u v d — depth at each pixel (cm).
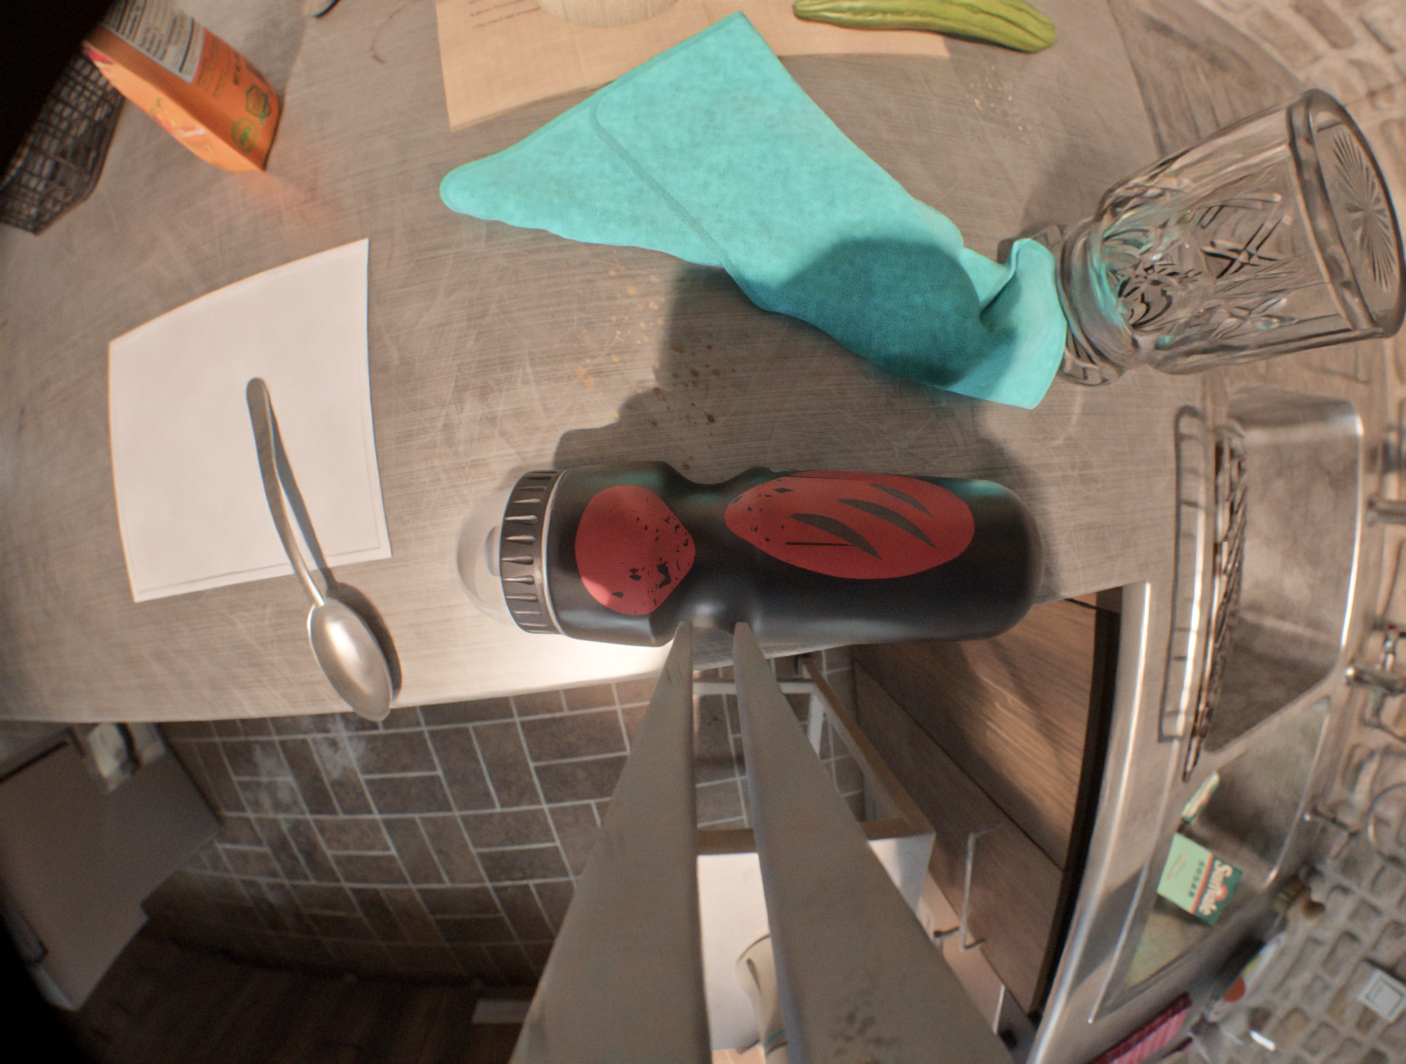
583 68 17.9
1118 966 40.3
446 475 20.3
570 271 20.2
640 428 22.2
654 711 10.2
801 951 6.0
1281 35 26.0
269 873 93.2
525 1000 102.7
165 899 80.0
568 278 20.3
